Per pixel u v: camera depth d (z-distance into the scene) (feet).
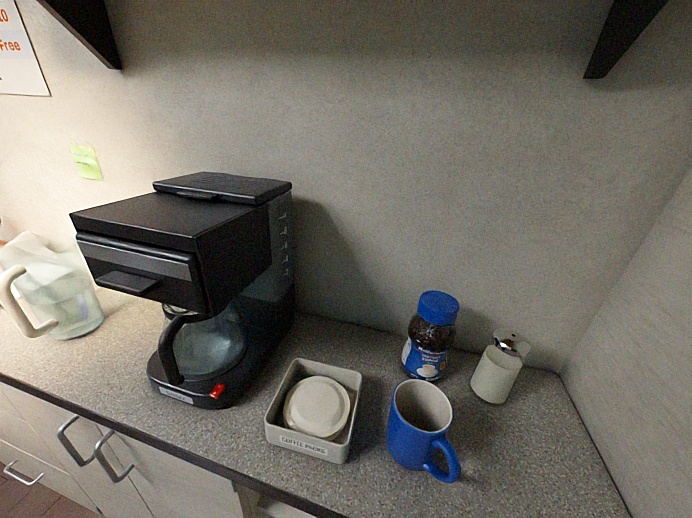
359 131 1.489
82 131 2.054
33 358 1.657
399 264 1.773
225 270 1.125
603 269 1.439
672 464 1.023
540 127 1.256
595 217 1.347
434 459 1.220
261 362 1.614
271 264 1.509
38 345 1.747
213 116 1.697
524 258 1.530
